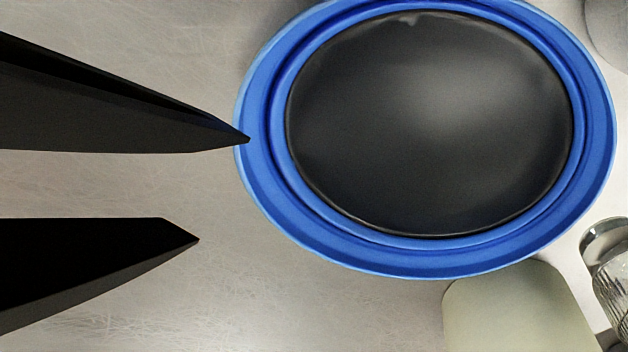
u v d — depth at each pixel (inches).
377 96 8.31
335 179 9.25
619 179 11.35
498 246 10.97
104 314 10.19
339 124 8.49
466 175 9.87
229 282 10.41
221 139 3.22
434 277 10.23
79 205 8.57
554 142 9.99
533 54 8.61
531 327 9.92
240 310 11.04
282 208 8.65
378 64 7.98
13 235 3.31
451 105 8.74
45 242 3.32
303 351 12.56
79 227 3.51
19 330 10.04
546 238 10.56
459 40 8.08
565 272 13.21
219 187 8.87
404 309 12.49
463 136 9.22
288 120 8.28
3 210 8.47
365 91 8.21
